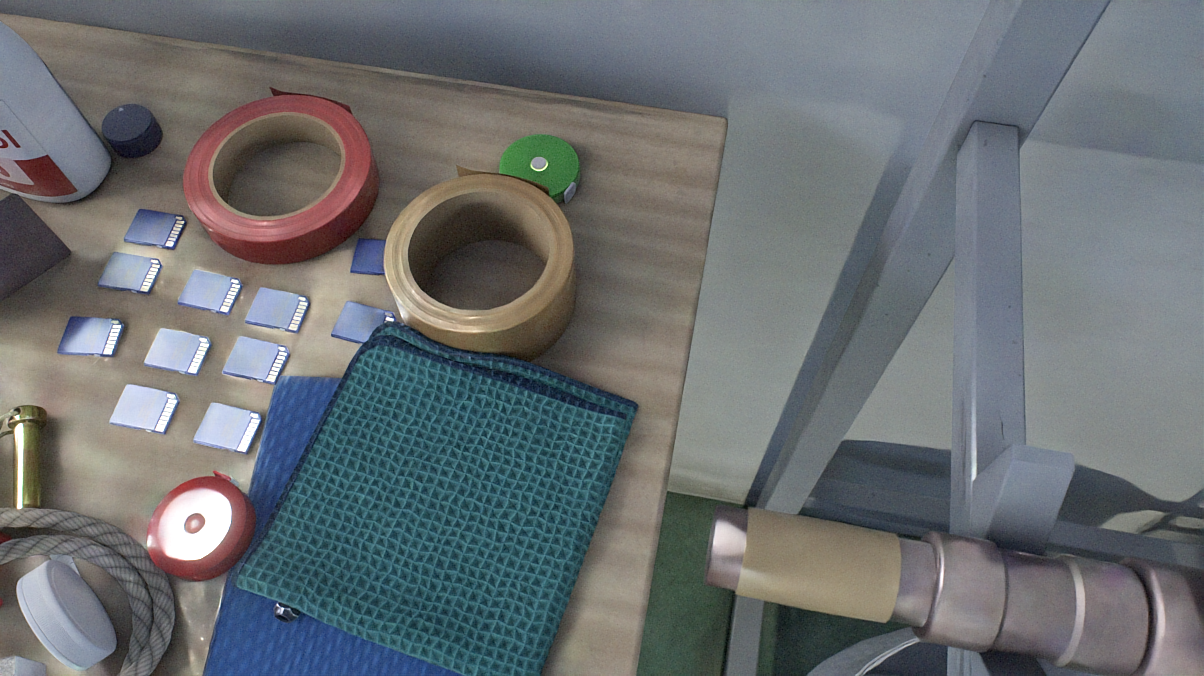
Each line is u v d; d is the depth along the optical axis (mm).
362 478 471
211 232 534
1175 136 592
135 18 686
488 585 445
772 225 758
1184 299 739
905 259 612
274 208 564
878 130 639
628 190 569
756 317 893
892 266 622
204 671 438
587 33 612
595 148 585
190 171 547
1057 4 420
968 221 469
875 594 341
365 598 439
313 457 476
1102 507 1132
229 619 448
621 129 592
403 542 455
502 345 485
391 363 495
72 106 535
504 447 478
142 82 613
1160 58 542
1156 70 550
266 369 510
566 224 500
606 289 536
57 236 534
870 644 981
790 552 344
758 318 894
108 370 513
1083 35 432
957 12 542
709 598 1318
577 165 566
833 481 1070
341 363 514
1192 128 584
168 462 488
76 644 406
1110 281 737
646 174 575
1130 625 329
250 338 521
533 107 601
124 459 489
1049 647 336
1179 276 715
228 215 532
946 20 548
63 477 484
